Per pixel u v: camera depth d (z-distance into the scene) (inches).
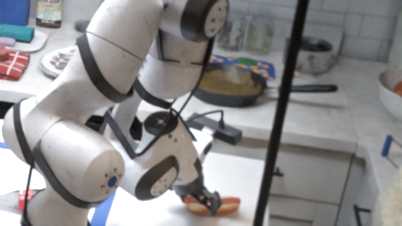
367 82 100.01
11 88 91.80
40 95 54.65
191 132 64.53
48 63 96.35
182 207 75.06
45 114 53.80
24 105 55.45
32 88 92.16
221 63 97.45
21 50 100.79
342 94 96.19
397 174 75.81
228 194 77.67
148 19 52.39
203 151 68.05
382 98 87.43
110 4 52.76
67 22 112.57
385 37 105.15
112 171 50.98
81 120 55.51
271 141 62.57
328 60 101.28
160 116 64.19
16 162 80.63
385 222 71.34
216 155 84.58
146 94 61.29
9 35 104.07
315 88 90.12
